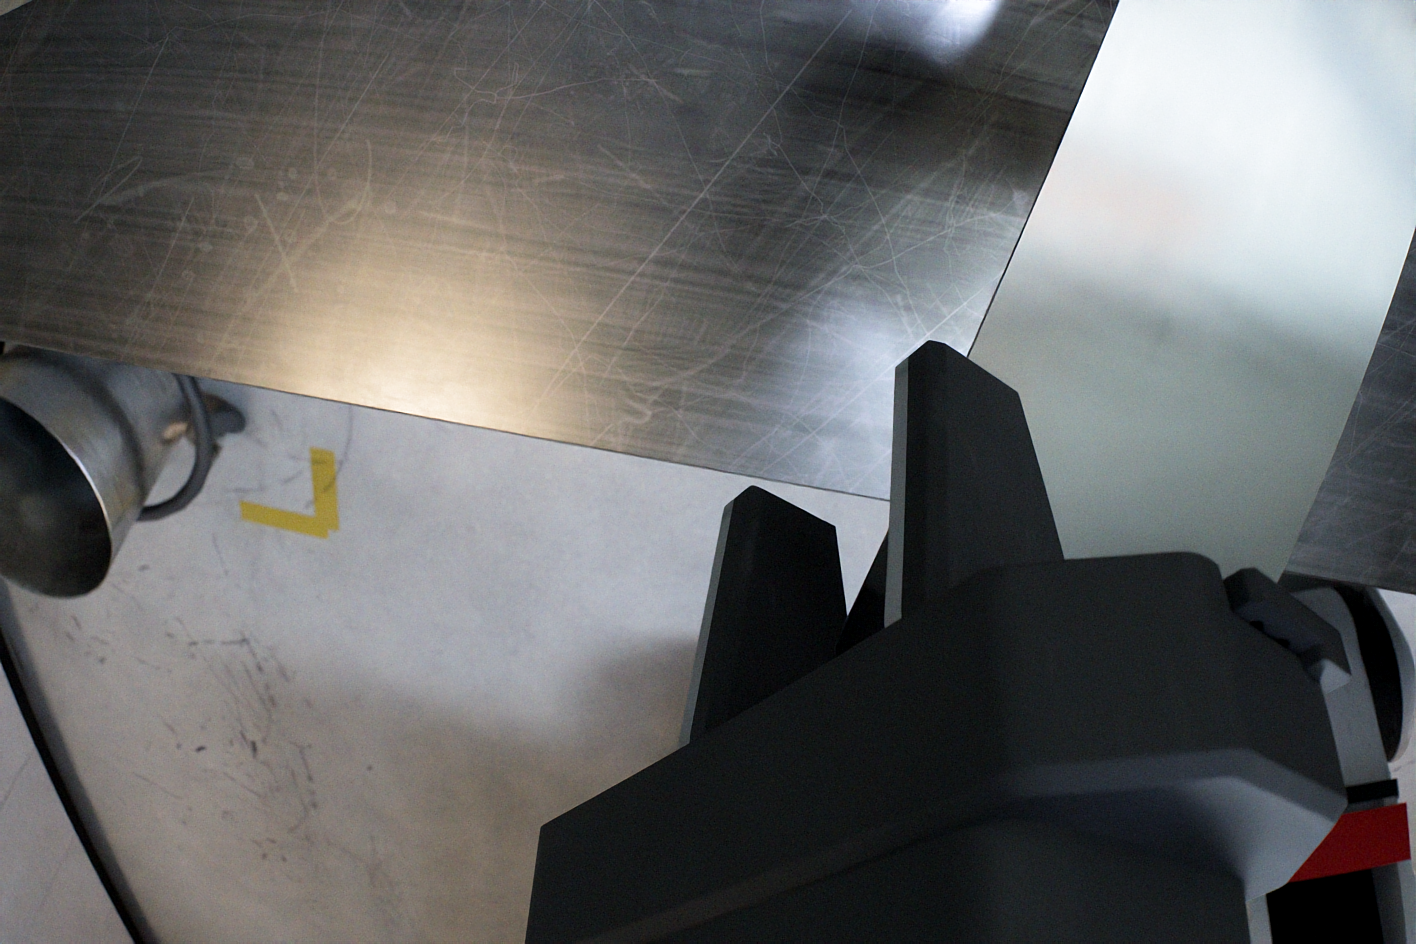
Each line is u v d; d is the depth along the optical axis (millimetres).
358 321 258
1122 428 174
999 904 87
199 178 240
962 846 92
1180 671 91
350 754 1752
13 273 261
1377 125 169
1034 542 145
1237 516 179
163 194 243
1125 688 91
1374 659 560
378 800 1819
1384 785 511
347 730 1714
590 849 143
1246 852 99
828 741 111
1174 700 89
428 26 215
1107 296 171
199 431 1184
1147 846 97
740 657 164
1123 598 97
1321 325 175
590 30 212
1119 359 173
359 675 1629
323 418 1352
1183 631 94
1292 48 165
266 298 257
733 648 165
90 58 223
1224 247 171
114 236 251
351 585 1517
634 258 241
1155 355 173
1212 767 85
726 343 251
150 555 1543
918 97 213
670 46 213
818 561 187
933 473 141
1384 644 577
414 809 1819
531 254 243
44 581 1137
